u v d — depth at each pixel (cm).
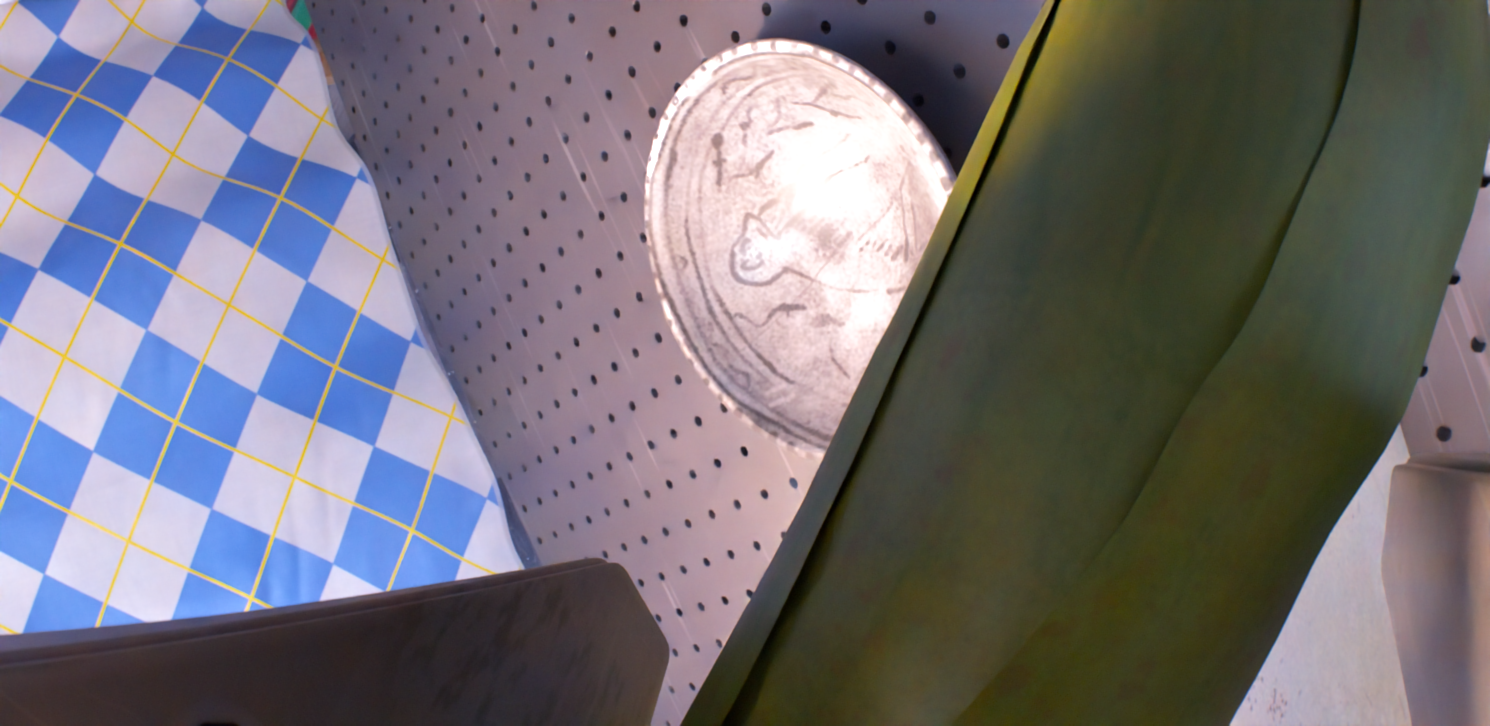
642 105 59.0
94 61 75.8
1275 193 5.2
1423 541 5.8
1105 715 5.7
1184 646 5.6
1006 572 5.8
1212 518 5.4
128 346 69.8
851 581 6.4
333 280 80.8
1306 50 5.1
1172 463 5.4
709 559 66.1
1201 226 5.3
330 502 75.1
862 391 6.9
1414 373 5.6
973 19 43.0
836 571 6.5
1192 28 5.4
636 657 8.6
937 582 6.0
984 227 6.3
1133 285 5.5
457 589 6.8
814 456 48.5
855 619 6.3
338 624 5.6
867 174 48.1
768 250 52.4
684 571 68.6
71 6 74.7
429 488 79.4
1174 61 5.4
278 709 5.1
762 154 50.4
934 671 6.0
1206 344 5.3
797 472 58.3
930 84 45.5
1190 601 5.6
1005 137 6.4
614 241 64.0
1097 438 5.6
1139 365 5.5
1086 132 5.7
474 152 72.2
